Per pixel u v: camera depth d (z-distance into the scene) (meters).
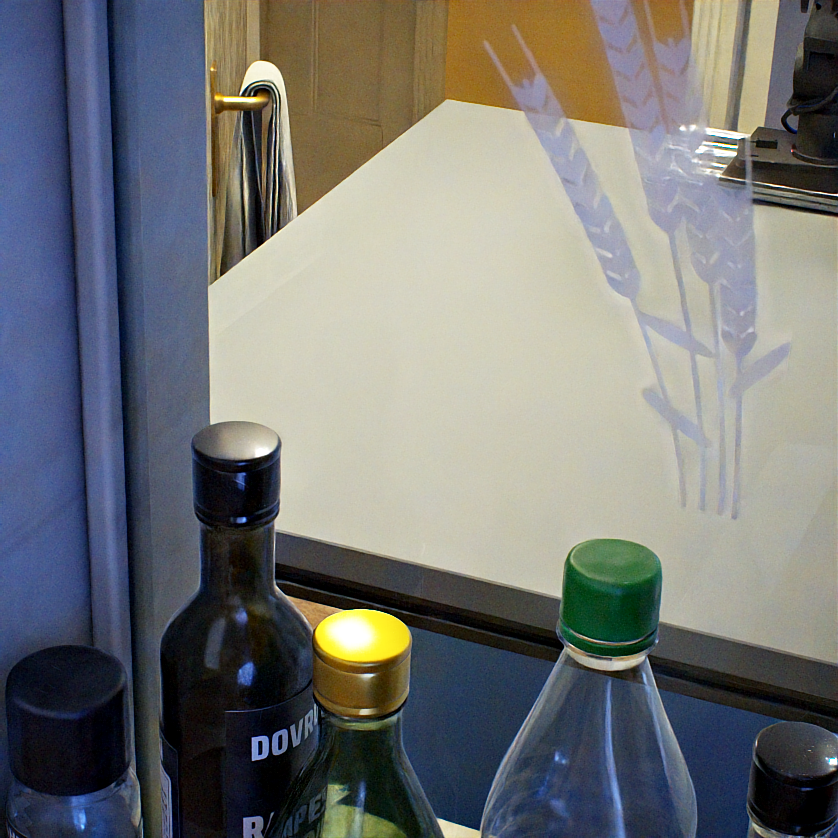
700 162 0.662
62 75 0.738
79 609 0.839
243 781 0.760
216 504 0.722
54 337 0.773
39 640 0.814
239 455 0.716
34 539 0.792
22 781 0.779
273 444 0.725
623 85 0.662
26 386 0.762
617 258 0.689
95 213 0.758
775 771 0.676
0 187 0.716
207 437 0.728
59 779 0.771
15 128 0.717
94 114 0.740
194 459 0.723
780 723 0.700
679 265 0.681
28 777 0.775
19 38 0.707
